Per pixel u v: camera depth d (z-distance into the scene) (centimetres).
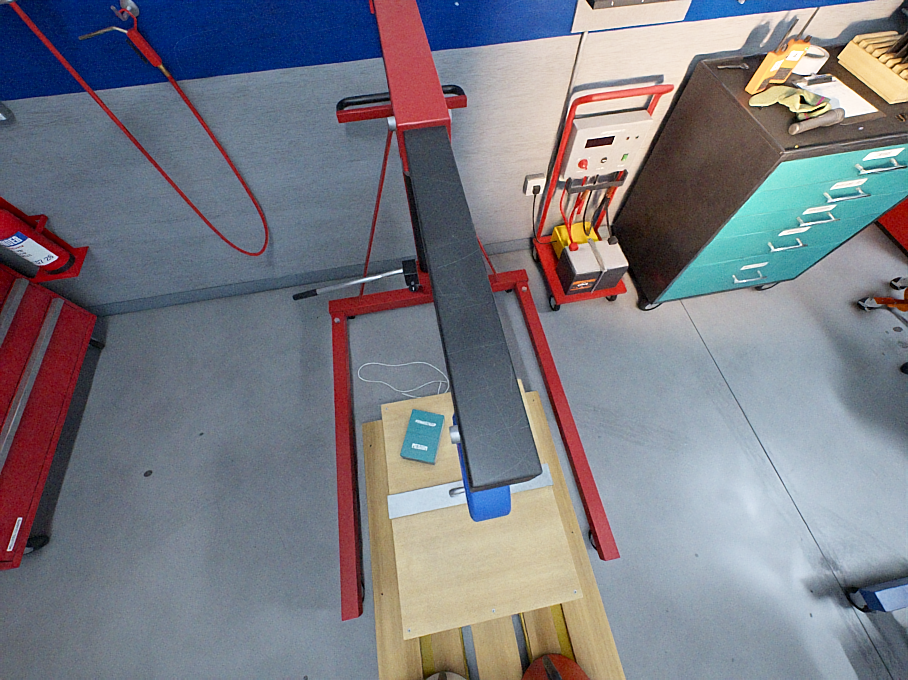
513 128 148.0
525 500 102.2
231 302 204.2
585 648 121.6
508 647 122.0
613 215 207.0
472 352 31.4
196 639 135.4
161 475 162.3
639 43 128.4
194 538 150.7
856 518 150.8
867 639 132.8
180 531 152.0
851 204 136.9
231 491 158.8
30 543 142.8
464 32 115.6
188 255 174.7
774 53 112.1
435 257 36.3
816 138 110.9
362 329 195.1
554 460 149.3
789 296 201.0
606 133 143.3
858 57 124.0
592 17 117.5
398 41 54.4
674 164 150.4
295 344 191.5
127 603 140.8
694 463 161.6
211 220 159.7
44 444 148.6
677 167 149.1
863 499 154.0
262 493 158.3
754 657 130.9
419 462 107.2
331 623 137.1
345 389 162.7
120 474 162.7
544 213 183.6
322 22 106.8
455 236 37.5
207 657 133.0
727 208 129.1
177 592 142.2
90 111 115.5
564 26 119.4
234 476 161.7
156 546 149.6
